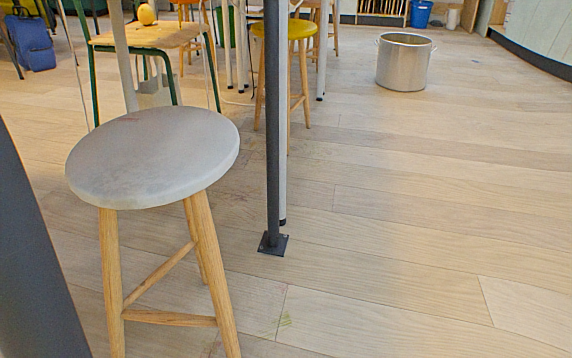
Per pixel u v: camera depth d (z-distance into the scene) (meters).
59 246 1.070
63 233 1.119
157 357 0.779
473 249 1.057
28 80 2.450
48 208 1.228
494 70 2.645
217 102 1.650
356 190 1.319
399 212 1.210
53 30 3.791
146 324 0.849
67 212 1.210
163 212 1.212
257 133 1.727
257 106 1.680
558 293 0.930
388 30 3.864
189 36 1.313
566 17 2.388
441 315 0.866
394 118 1.873
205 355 0.786
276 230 1.039
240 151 1.573
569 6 2.392
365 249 1.062
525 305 0.891
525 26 2.805
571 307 0.901
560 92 2.198
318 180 1.376
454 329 0.833
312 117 1.887
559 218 1.182
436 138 1.677
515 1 3.031
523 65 2.749
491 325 0.841
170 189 0.476
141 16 1.405
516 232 1.118
